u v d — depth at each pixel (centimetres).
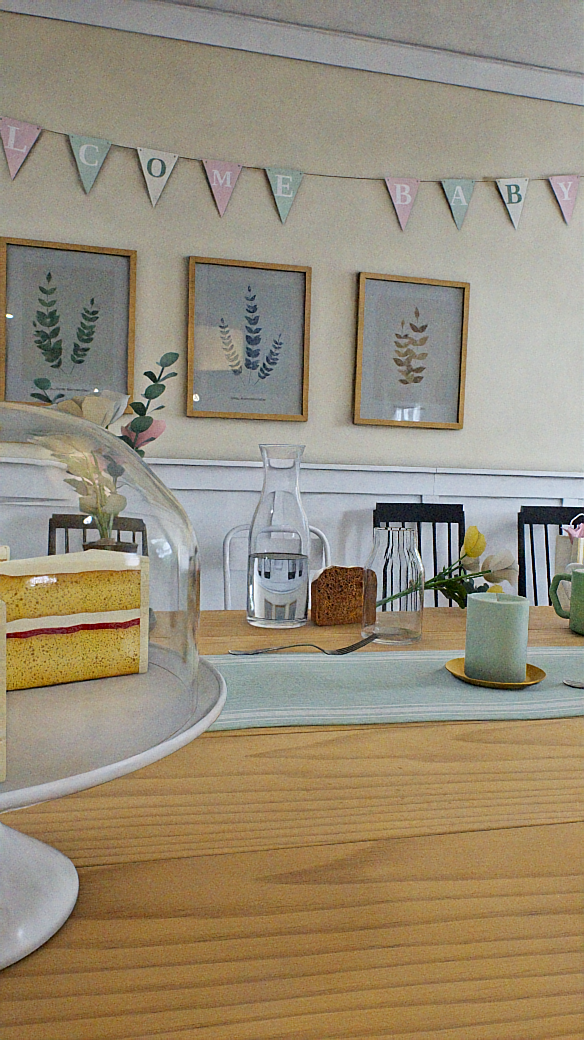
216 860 42.4
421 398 287.6
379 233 280.1
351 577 110.8
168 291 263.7
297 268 271.3
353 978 32.8
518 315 295.7
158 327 263.8
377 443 285.9
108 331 259.0
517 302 295.2
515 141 290.1
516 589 303.9
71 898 37.0
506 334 295.1
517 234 293.1
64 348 256.0
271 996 31.5
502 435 297.9
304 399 275.4
